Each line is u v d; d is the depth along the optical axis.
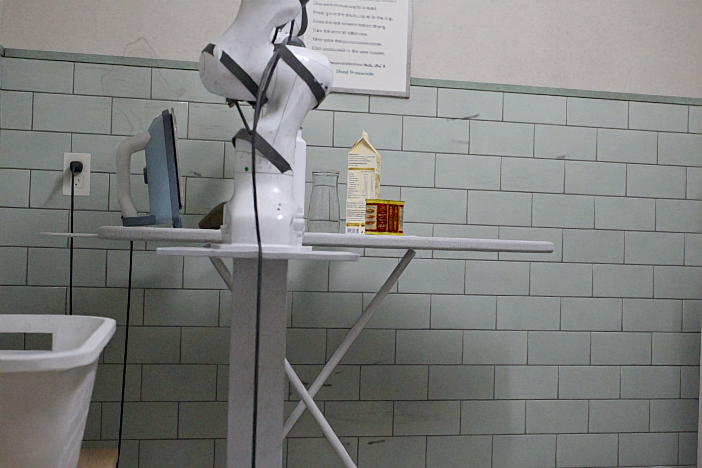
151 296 2.296
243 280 1.526
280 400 1.531
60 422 1.092
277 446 1.530
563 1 2.536
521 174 2.505
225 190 2.335
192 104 2.317
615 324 2.565
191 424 2.318
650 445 2.588
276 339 1.530
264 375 1.528
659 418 2.594
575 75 2.544
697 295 2.619
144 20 2.296
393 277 2.135
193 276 2.318
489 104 2.486
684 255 2.612
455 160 2.465
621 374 2.569
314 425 2.384
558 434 2.530
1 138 2.221
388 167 2.426
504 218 2.495
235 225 1.455
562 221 2.531
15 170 2.228
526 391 2.509
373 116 2.417
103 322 1.487
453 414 2.465
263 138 1.521
